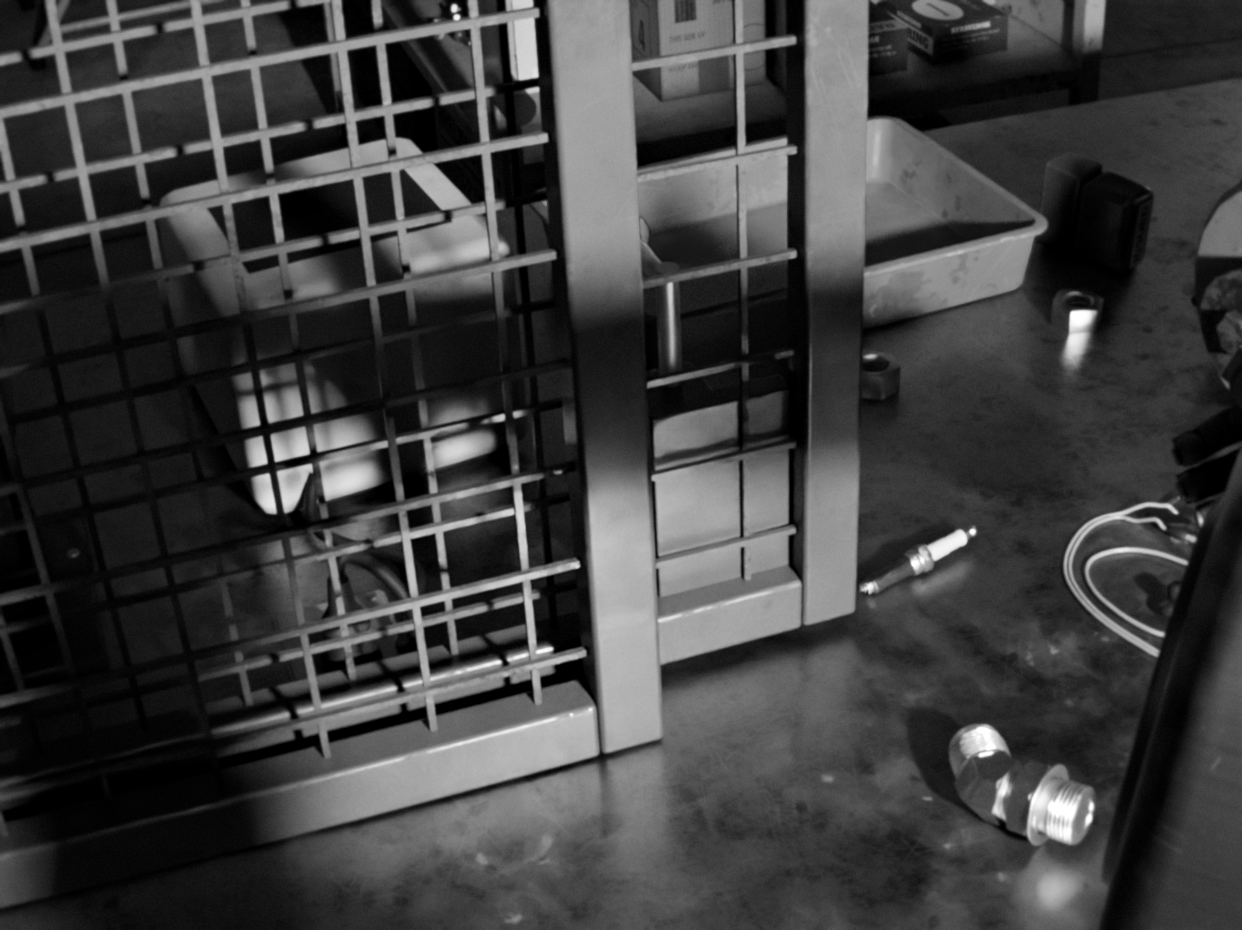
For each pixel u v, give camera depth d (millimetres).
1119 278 1215
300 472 995
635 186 694
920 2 2788
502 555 979
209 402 1066
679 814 807
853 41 742
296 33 4510
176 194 1063
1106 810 793
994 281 1188
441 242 987
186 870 787
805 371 823
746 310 807
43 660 904
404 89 3301
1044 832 768
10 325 1232
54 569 971
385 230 723
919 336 1158
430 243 987
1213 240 1027
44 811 799
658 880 773
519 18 651
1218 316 992
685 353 1112
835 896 760
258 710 821
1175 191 1328
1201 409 1071
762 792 817
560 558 975
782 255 795
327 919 761
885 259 1244
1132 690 861
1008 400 1089
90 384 1156
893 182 1342
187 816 774
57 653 909
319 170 1079
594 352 725
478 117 669
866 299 1149
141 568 713
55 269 3444
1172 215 1294
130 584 970
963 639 901
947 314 1181
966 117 3855
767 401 842
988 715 852
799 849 785
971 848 779
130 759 801
